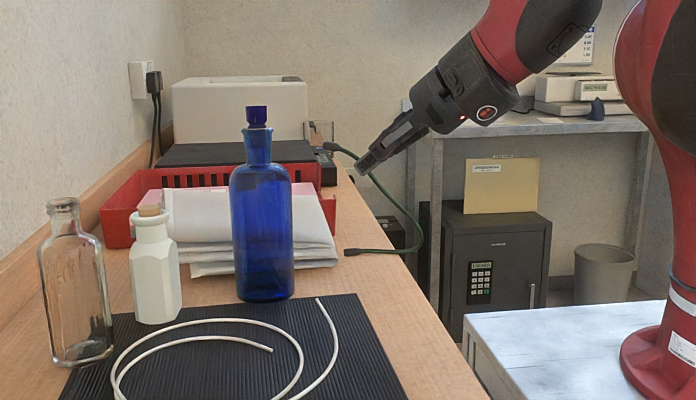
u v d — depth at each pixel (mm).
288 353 574
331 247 807
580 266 2532
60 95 902
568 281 2860
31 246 726
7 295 654
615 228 2819
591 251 2671
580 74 2413
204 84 1510
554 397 553
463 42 659
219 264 760
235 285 748
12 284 668
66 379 542
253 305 680
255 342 589
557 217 2765
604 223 2805
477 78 634
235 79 1823
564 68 2583
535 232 2296
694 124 345
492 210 2427
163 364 558
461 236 2261
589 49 2560
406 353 579
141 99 1485
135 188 1097
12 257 687
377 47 2458
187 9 2326
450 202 2597
